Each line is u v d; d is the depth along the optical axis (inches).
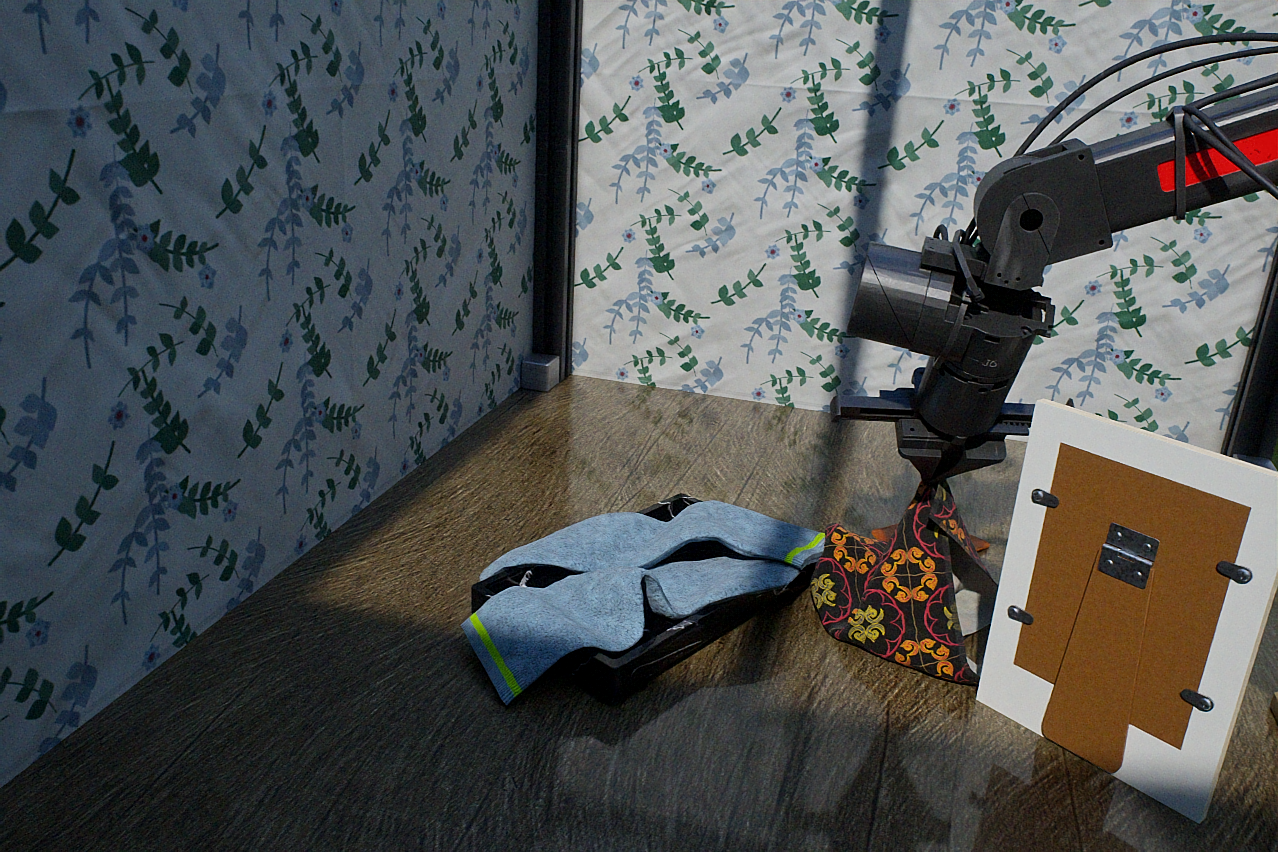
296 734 26.41
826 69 45.47
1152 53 24.71
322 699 27.79
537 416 47.98
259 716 26.99
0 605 23.32
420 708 27.65
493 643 29.16
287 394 32.67
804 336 49.69
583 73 48.54
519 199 47.88
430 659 29.75
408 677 28.90
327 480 35.69
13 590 23.60
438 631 31.10
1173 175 23.44
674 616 30.34
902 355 48.66
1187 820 25.24
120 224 25.00
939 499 31.42
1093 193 23.80
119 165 24.69
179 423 28.08
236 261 29.33
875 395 49.66
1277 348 42.94
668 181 49.09
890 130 45.55
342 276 34.65
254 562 32.34
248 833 23.21
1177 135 23.09
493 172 44.75
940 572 31.44
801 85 45.99
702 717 27.95
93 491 25.47
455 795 24.68
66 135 23.10
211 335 28.78
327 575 33.76
